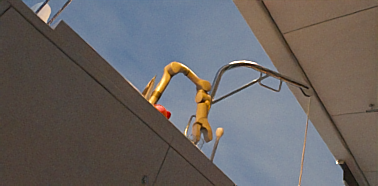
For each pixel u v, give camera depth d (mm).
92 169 832
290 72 2432
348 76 2331
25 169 707
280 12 2098
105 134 878
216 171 1240
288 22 2138
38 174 727
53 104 781
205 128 1615
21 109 722
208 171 1196
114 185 874
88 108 852
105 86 905
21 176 698
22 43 748
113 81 933
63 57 822
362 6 1876
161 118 1058
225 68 2270
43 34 797
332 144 2982
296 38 2219
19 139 708
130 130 946
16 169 693
